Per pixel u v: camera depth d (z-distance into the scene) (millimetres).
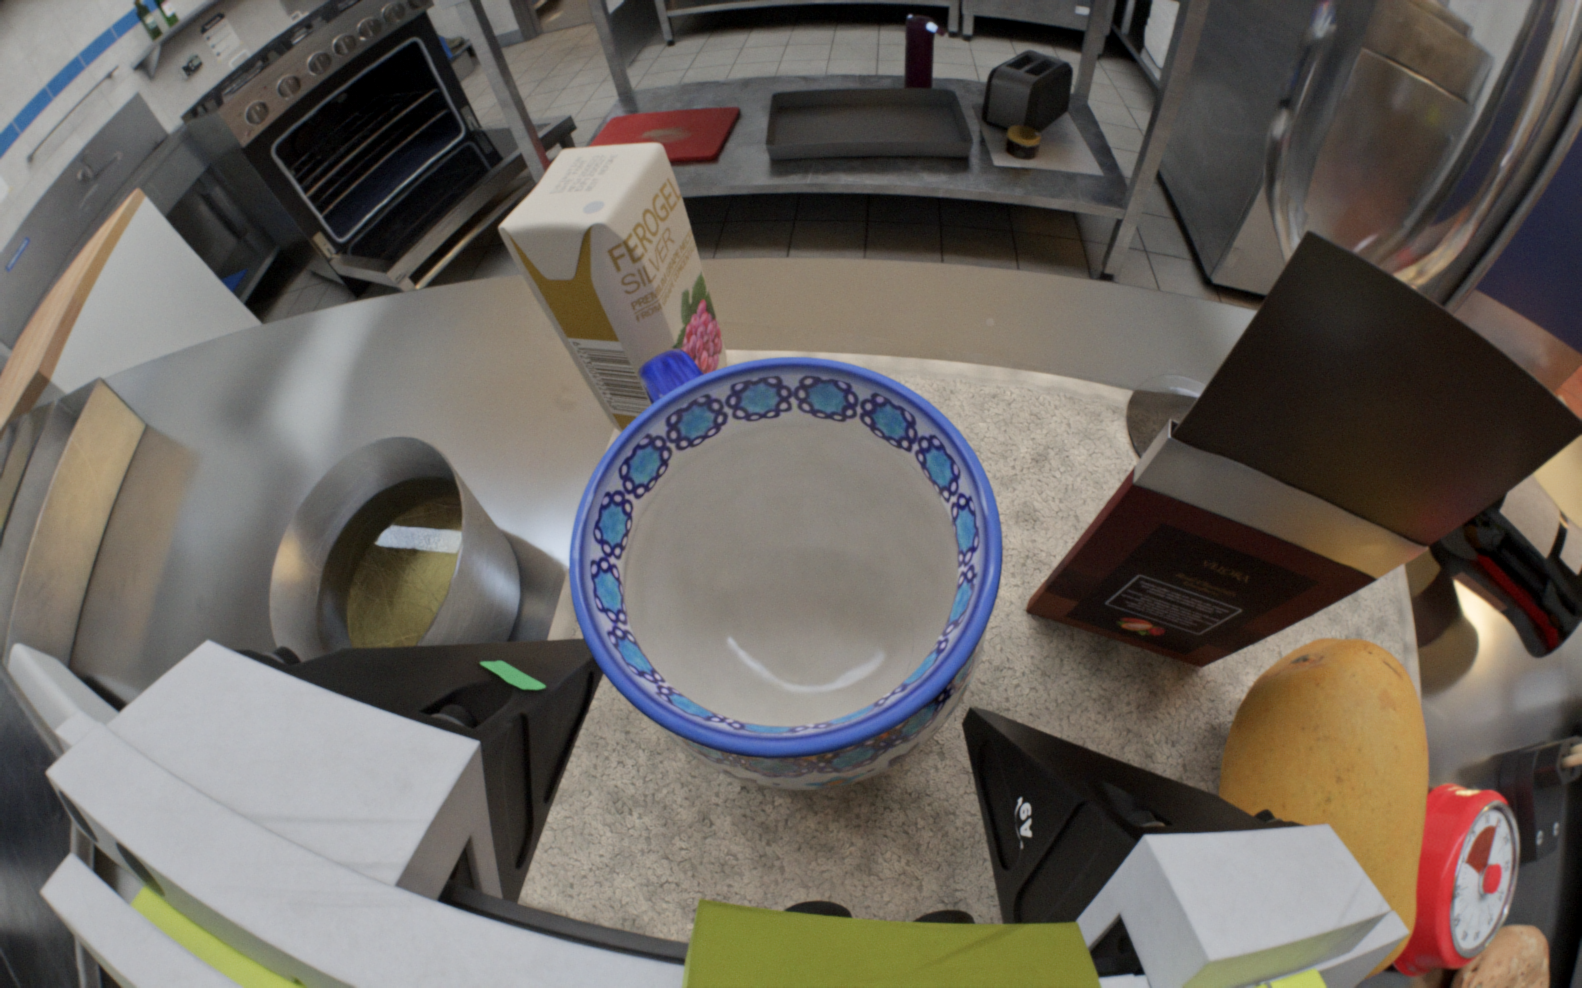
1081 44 2049
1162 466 98
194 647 215
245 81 907
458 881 54
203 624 220
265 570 227
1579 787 111
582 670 100
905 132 1324
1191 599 136
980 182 1223
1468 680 153
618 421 208
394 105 1499
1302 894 52
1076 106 1371
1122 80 1887
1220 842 62
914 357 233
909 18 1195
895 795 169
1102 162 1247
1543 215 506
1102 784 87
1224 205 1176
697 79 2029
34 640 189
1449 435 57
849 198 1589
